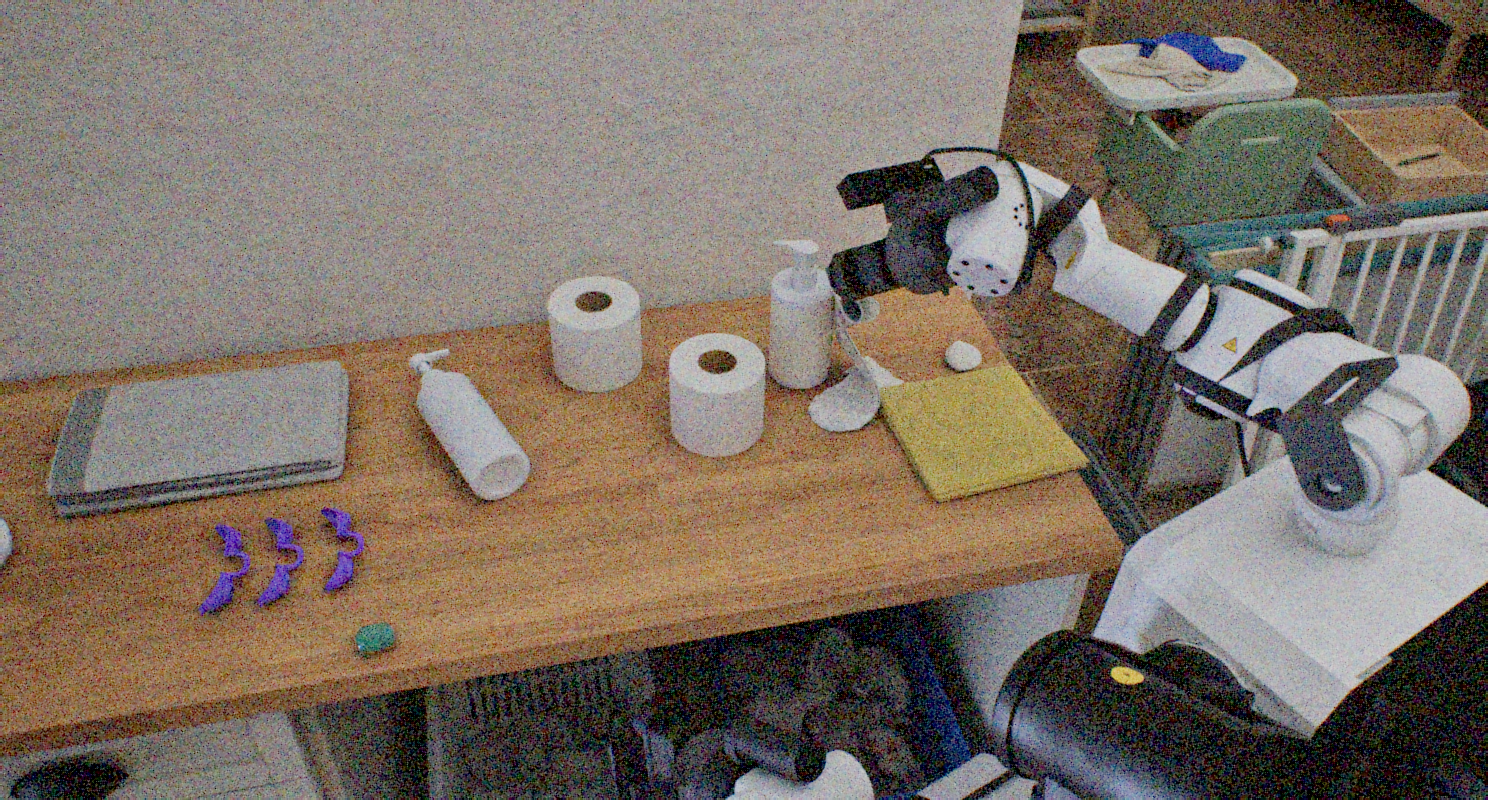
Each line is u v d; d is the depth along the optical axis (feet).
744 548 4.069
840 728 5.927
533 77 4.379
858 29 4.566
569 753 5.961
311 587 3.875
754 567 4.004
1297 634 2.364
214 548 3.988
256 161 4.333
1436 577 2.490
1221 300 3.687
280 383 4.448
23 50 3.903
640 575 3.961
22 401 4.517
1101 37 14.493
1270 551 2.540
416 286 4.825
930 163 4.139
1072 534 4.171
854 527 4.162
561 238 4.843
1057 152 12.232
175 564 3.929
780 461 4.406
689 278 5.121
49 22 3.868
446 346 4.862
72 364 4.681
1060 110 12.960
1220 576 2.481
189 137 4.219
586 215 4.802
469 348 4.857
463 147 4.489
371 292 4.794
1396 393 2.398
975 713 5.692
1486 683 2.278
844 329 4.544
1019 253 3.625
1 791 3.710
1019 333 9.726
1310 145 7.630
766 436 4.509
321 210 4.516
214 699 3.541
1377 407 2.372
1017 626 5.036
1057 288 3.762
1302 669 2.320
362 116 4.320
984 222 3.627
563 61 4.367
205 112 4.176
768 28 4.475
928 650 6.285
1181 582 2.507
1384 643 2.350
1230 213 7.929
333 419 4.304
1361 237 6.677
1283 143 7.559
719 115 4.658
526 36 4.275
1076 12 13.554
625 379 4.687
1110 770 2.155
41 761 3.666
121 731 3.531
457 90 4.342
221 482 4.137
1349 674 2.289
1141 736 2.141
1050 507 4.270
